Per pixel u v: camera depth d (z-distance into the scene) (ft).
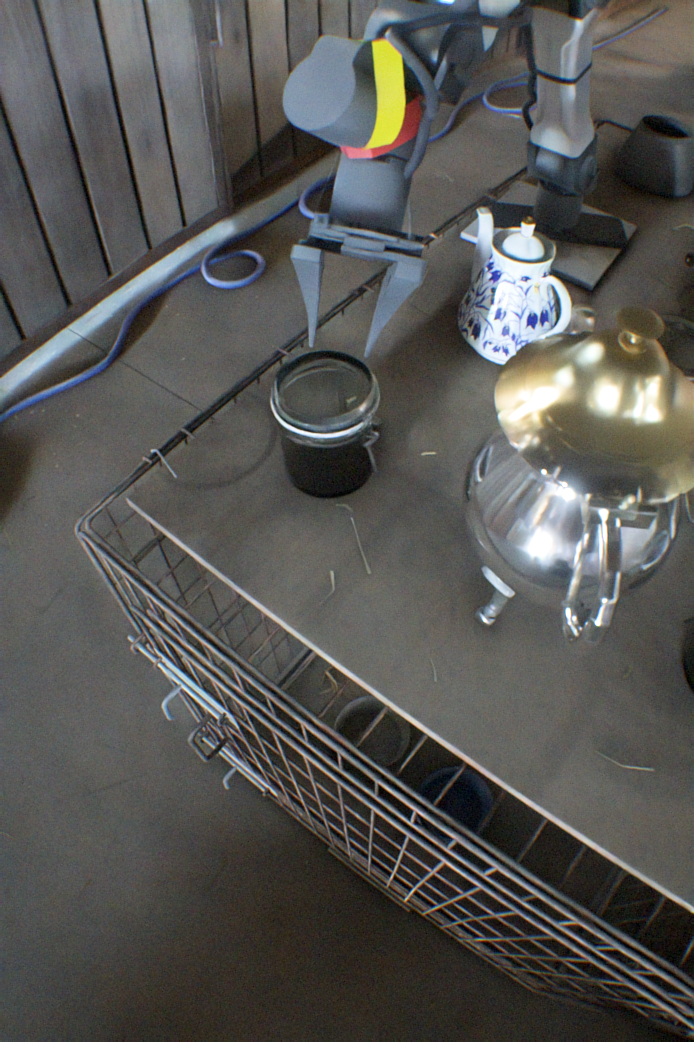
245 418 2.268
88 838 3.817
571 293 2.663
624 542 1.390
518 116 9.281
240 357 6.165
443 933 3.545
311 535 2.010
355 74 1.265
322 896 3.674
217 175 6.862
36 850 3.748
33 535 5.079
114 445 5.586
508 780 1.607
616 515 1.228
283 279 6.828
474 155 8.459
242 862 3.780
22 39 4.247
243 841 3.853
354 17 7.294
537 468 1.273
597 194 3.147
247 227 7.410
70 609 4.723
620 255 2.837
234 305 6.597
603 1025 3.194
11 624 4.642
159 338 6.338
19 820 3.849
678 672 1.757
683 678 1.746
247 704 1.950
